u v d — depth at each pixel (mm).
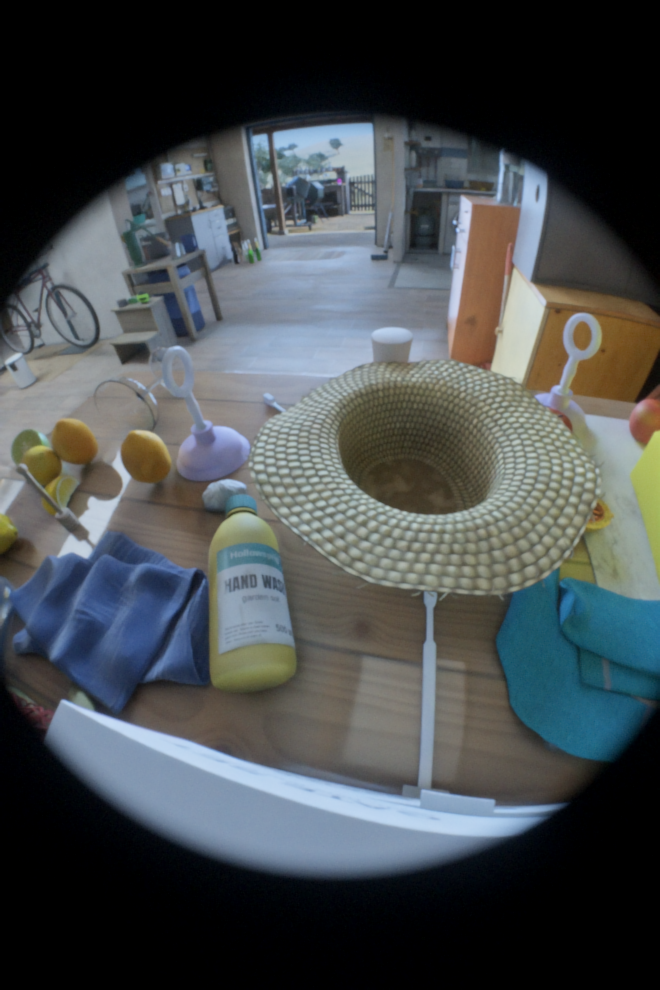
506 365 1488
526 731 236
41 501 426
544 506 273
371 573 244
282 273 4262
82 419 599
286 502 287
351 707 261
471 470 399
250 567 282
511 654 268
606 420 491
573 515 265
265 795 67
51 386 2519
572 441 325
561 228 999
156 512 421
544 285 1146
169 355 366
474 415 379
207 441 456
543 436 331
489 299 1759
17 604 326
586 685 250
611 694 240
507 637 275
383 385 422
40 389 2511
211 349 2646
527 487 287
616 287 1078
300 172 8538
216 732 252
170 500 434
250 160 4624
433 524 268
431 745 235
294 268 4418
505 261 1598
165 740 104
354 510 280
